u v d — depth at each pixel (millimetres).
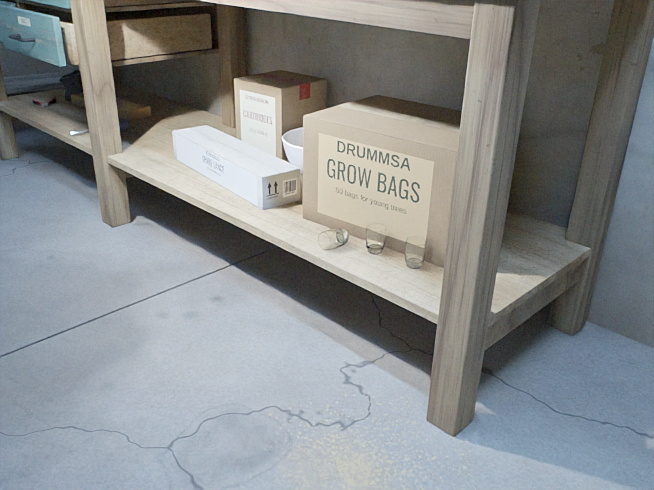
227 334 1550
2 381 1372
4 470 1148
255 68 2271
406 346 1522
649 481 1158
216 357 1466
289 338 1541
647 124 1394
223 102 2303
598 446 1235
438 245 1355
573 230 1488
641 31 1259
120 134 2201
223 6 2141
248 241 2019
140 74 2842
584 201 1448
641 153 1421
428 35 1723
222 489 1120
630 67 1293
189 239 2022
